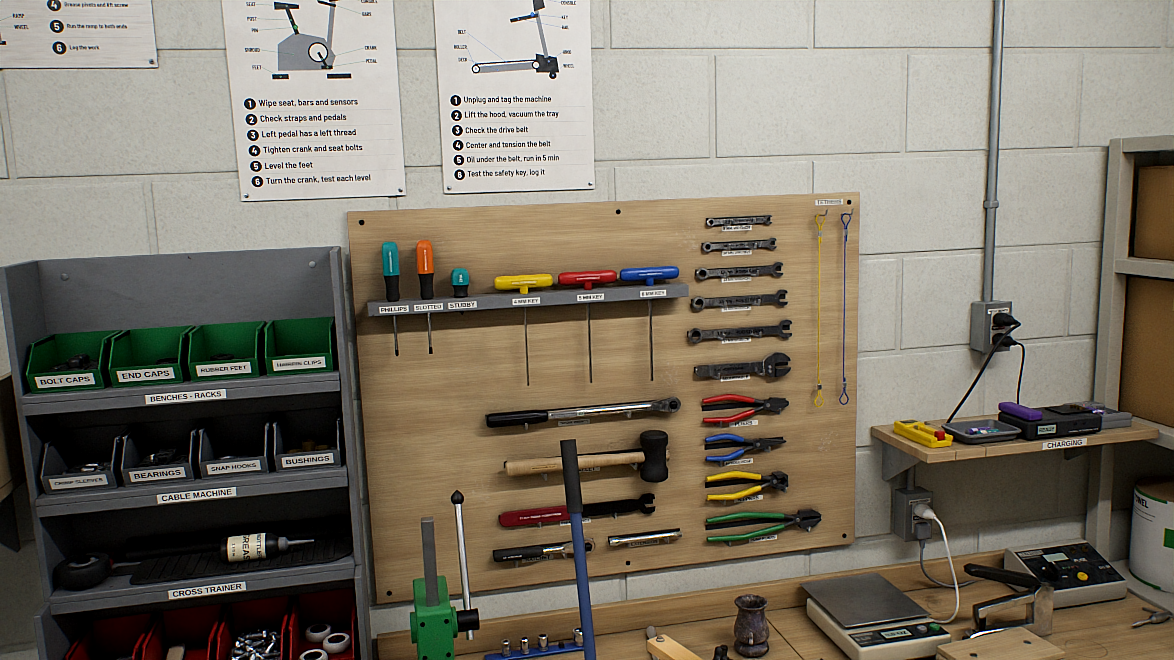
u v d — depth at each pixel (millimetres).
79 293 1544
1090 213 1971
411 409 1695
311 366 1514
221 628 1577
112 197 1544
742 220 1773
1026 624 1763
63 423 1570
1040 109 1904
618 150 1722
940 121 1859
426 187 1655
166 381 1470
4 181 1508
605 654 1763
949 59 1842
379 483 1704
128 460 1501
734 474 1841
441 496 1734
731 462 1856
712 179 1771
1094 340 2026
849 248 1840
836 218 1824
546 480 1712
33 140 1503
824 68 1786
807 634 1813
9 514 1559
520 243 1692
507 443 1746
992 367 1978
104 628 1631
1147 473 2115
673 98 1729
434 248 1658
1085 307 2005
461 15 1617
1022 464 2034
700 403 1822
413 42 1611
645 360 1782
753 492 1856
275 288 1612
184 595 1513
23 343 1440
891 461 1913
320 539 1662
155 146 1545
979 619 1736
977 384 1976
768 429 1864
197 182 1569
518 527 1778
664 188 1753
